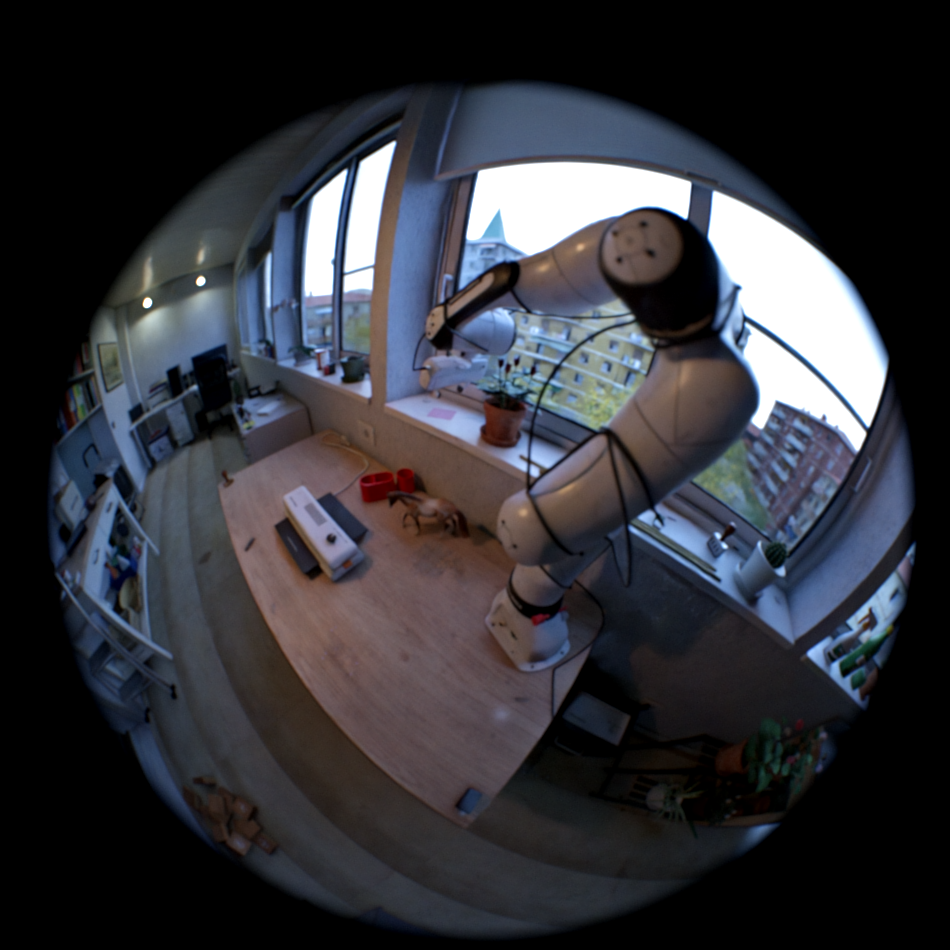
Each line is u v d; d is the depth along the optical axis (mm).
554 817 548
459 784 294
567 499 279
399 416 748
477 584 642
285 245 769
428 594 601
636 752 768
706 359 129
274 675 840
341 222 614
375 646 482
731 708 452
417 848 391
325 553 550
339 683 402
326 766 606
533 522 291
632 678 708
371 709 380
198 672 641
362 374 973
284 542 590
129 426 1067
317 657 429
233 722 564
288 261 880
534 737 379
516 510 306
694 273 81
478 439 655
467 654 505
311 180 385
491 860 369
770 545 335
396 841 402
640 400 198
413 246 474
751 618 343
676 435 173
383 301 563
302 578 558
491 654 512
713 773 286
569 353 261
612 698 682
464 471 718
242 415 1082
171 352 1418
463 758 337
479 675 473
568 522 281
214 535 1298
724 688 457
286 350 1330
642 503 240
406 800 579
